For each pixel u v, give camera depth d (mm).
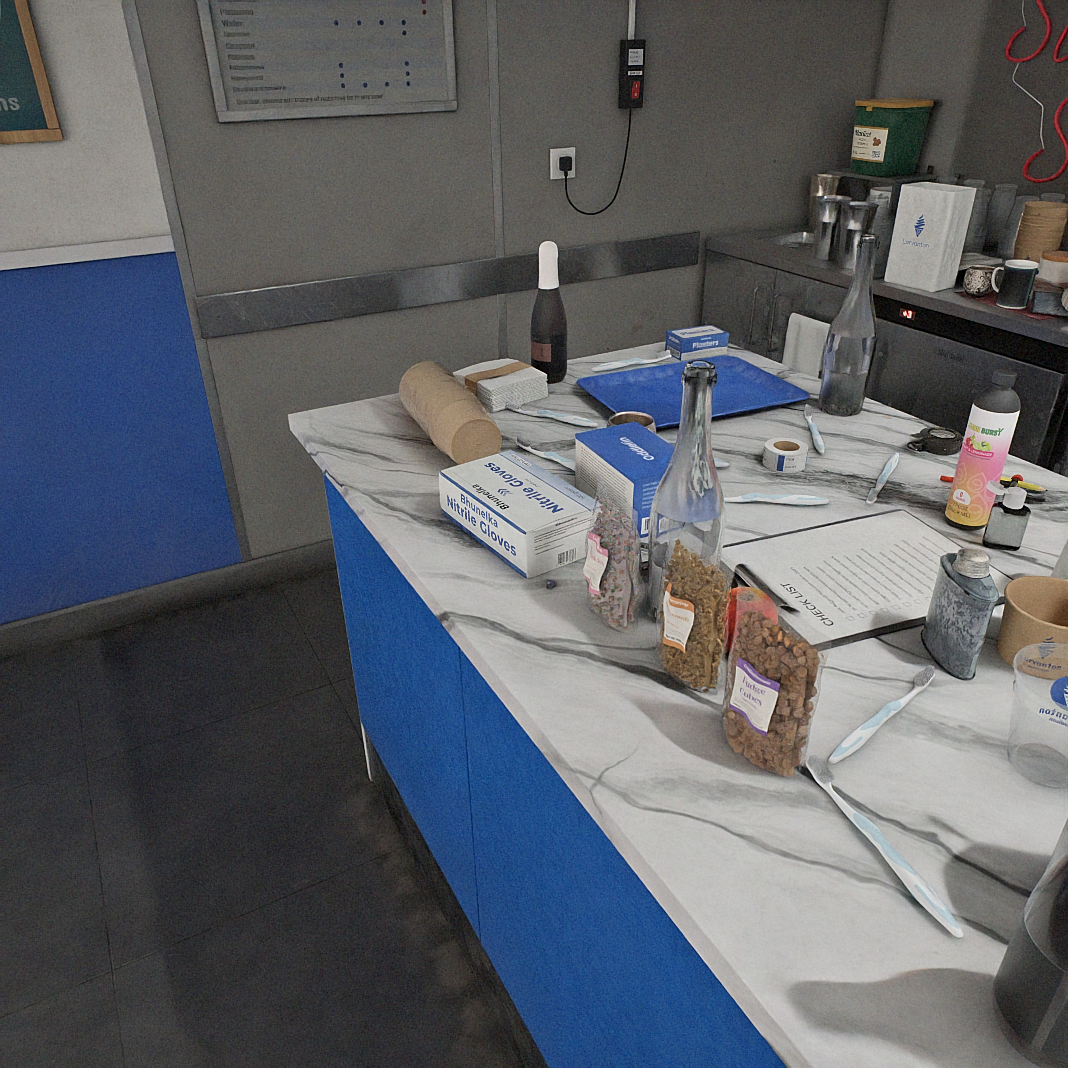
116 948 1625
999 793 740
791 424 1452
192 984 1561
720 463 1295
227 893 1727
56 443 2245
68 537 2364
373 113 2254
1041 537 1115
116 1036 1481
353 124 2257
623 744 798
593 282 2820
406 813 1739
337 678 2309
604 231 2757
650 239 2840
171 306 2236
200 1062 1441
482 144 2445
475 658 937
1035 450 2099
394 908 1692
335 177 2293
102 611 2489
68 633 2468
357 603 1622
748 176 2934
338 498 1539
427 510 1203
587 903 950
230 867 1782
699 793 745
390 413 1522
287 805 1925
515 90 2424
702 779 759
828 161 3073
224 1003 1529
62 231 2049
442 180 2434
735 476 1283
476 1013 1506
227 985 1558
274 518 2636
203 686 2288
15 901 1718
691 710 837
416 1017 1502
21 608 2386
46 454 2245
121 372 2247
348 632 1772
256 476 2549
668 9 2538
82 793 1965
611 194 2712
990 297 2226
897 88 2955
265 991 1547
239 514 2573
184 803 1935
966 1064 545
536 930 1143
